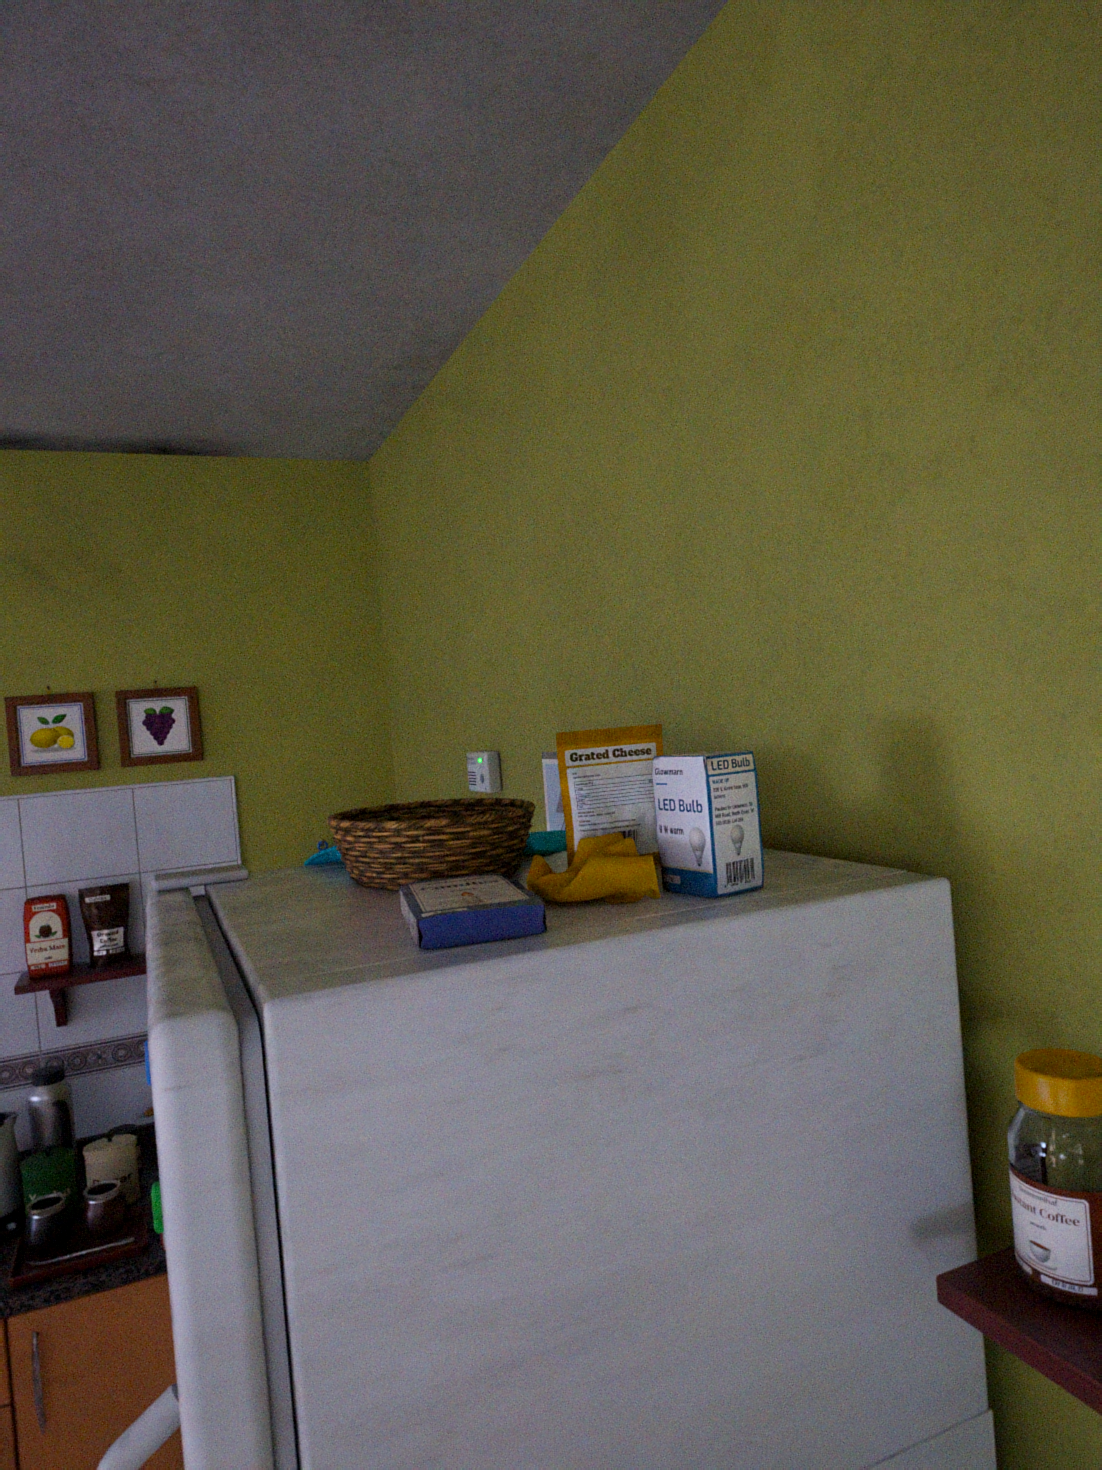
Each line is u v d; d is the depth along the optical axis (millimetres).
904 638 860
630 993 661
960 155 764
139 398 2036
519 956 632
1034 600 733
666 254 1171
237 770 2493
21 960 2287
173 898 998
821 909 725
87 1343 1814
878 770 904
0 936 2270
